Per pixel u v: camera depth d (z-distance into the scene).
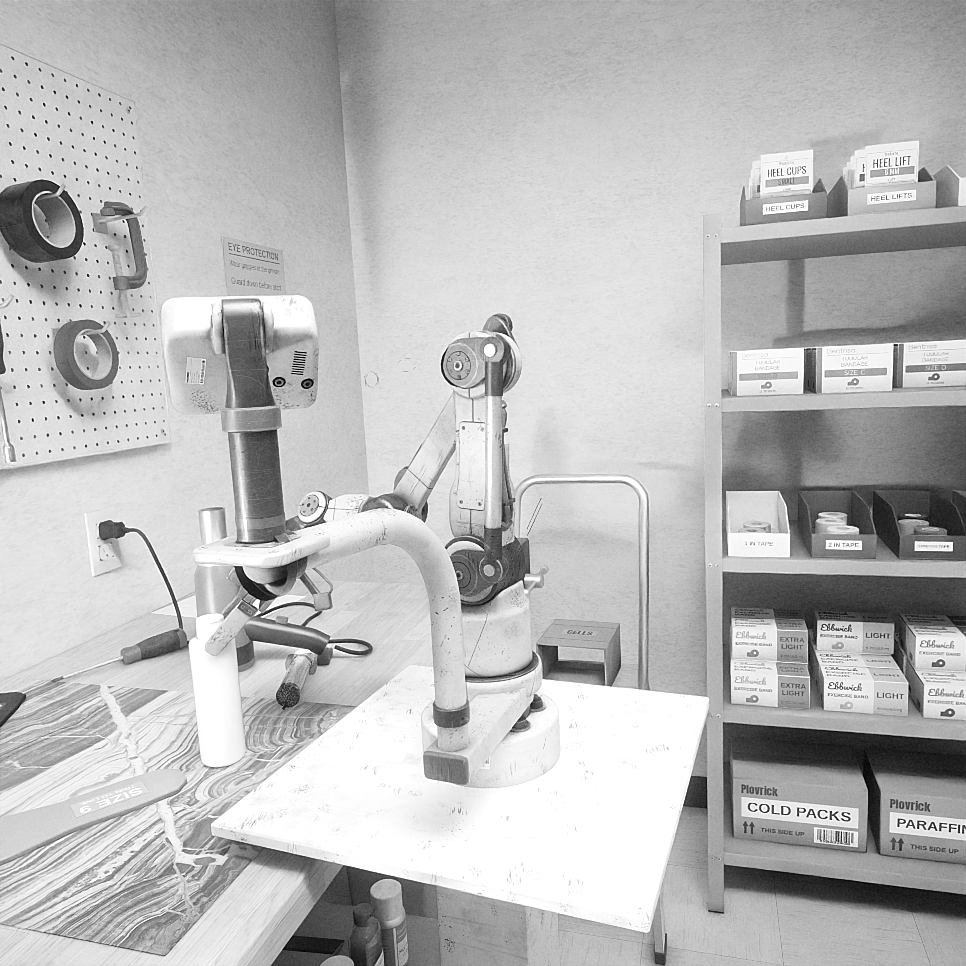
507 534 0.782
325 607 0.889
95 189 1.368
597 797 0.732
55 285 1.284
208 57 1.713
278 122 1.989
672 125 2.088
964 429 2.006
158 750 0.939
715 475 1.749
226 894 0.673
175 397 0.491
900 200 1.580
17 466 1.210
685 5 2.035
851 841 1.854
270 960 0.640
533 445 2.326
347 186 2.363
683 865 2.088
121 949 0.614
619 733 0.855
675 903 1.945
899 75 1.928
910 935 1.801
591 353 2.238
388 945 1.435
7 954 0.614
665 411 2.206
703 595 2.255
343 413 2.329
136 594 1.489
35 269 1.246
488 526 0.718
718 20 2.020
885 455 2.067
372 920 1.356
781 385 1.735
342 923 1.643
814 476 2.123
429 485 0.824
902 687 1.742
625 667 2.077
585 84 2.132
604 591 2.334
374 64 2.284
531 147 2.197
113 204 1.336
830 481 2.114
